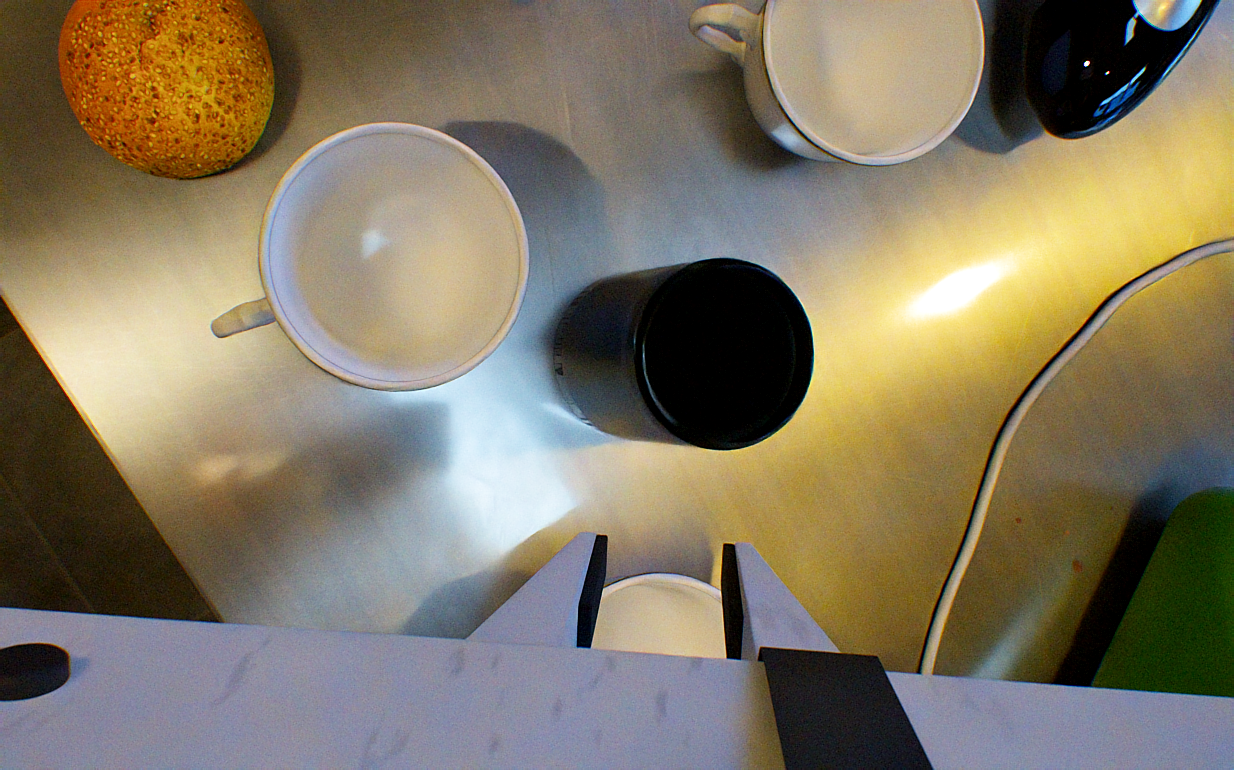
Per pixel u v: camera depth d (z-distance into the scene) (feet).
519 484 1.500
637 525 1.541
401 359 1.357
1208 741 0.260
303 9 1.418
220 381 1.406
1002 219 1.662
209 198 1.397
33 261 1.352
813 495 1.602
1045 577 1.695
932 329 1.640
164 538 1.397
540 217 1.497
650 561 1.547
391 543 1.461
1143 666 1.587
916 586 1.645
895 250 1.622
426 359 1.337
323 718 0.252
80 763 0.229
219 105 1.295
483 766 0.235
